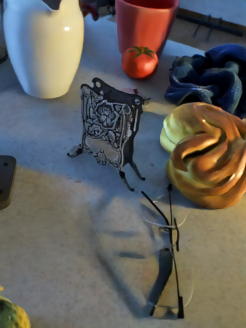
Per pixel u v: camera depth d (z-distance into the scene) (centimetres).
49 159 42.3
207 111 44.2
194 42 306.9
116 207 37.6
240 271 33.2
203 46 302.2
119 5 59.3
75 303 29.3
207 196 38.1
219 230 36.6
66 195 38.2
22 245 33.0
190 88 52.5
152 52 57.7
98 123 37.6
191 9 347.7
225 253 34.5
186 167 38.6
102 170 41.7
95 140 39.2
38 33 44.2
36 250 32.7
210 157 38.7
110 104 35.2
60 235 34.2
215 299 30.8
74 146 44.5
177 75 55.8
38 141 44.6
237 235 36.3
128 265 32.5
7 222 34.8
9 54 48.2
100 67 61.3
